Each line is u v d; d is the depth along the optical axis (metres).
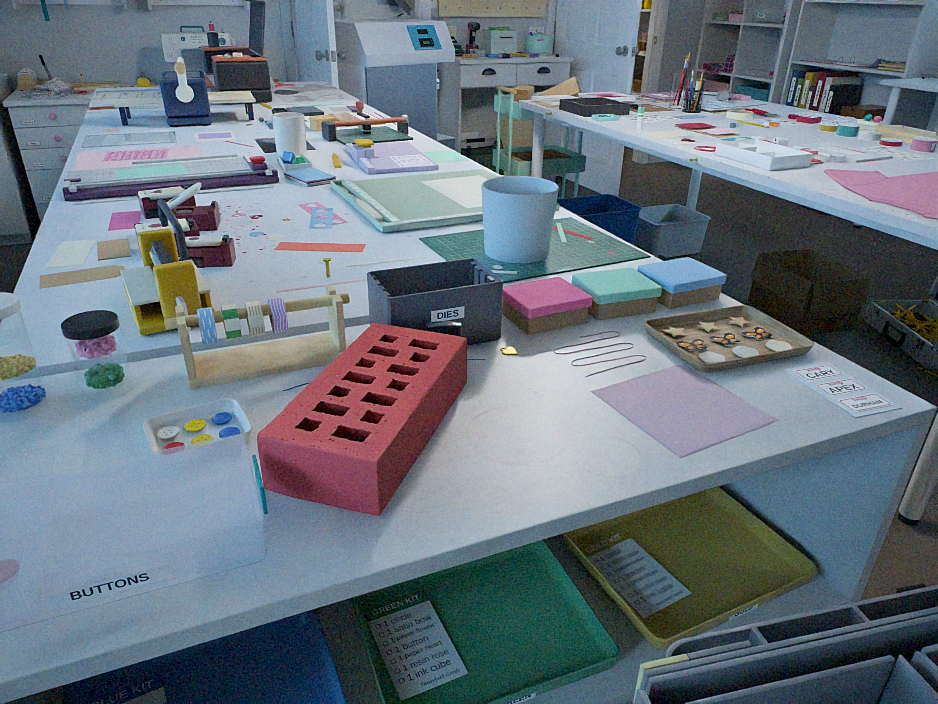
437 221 1.185
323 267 1.010
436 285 0.835
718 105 3.169
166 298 0.799
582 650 0.743
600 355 0.779
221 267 1.003
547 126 5.074
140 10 3.955
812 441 0.635
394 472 0.551
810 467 0.835
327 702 0.684
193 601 0.459
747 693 0.274
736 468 0.602
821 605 0.807
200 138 1.838
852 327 2.954
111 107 2.255
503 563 0.854
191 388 0.699
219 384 0.709
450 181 1.433
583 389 0.712
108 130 1.923
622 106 2.986
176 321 0.690
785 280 2.937
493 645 0.747
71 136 3.583
